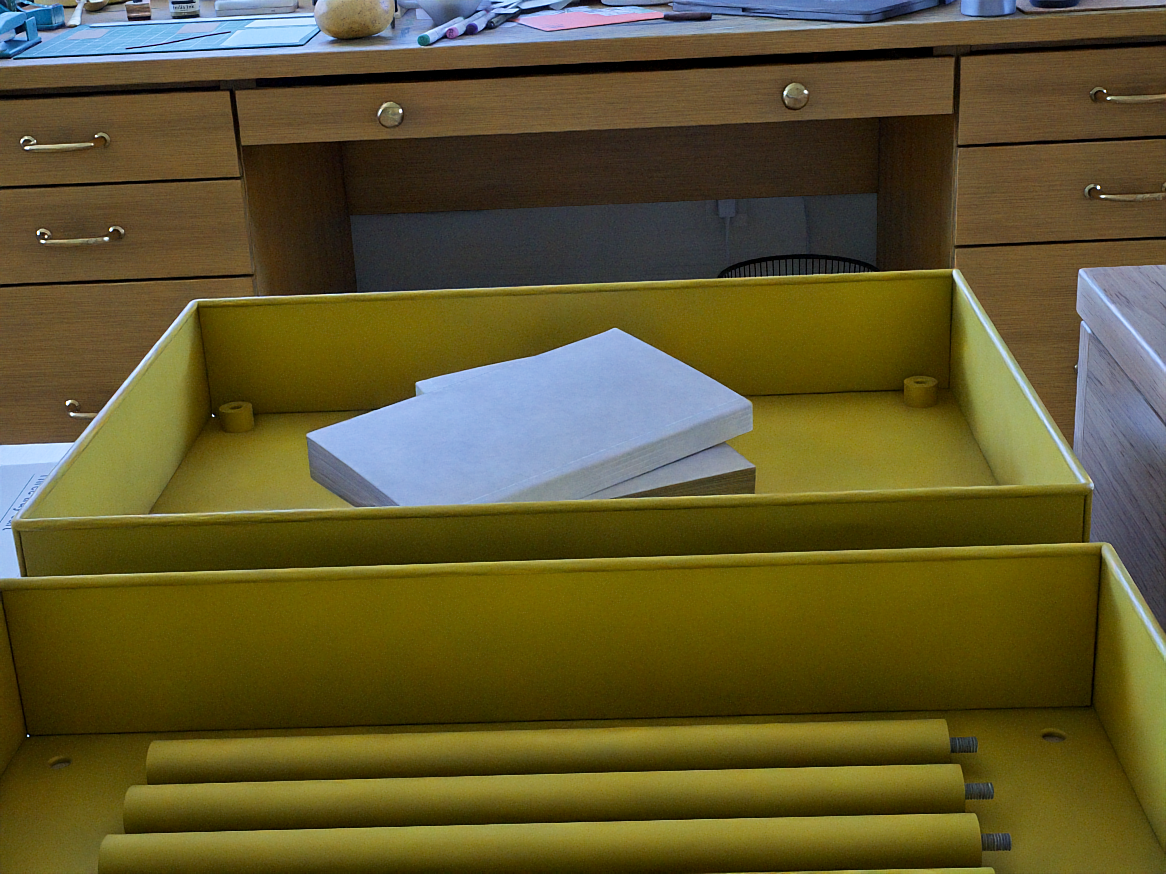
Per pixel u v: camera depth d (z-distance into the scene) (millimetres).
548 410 792
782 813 592
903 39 2124
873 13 2129
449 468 747
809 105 2167
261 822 601
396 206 2980
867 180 2936
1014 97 2155
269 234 2375
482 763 624
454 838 572
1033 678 658
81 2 2559
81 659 669
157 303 2291
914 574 644
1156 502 806
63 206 2247
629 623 655
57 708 678
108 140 2210
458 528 674
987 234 2219
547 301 949
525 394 808
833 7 2166
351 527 676
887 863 563
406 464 752
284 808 600
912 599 648
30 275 2283
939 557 640
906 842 562
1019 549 638
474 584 652
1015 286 2243
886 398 951
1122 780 615
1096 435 912
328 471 774
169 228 2253
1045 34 2116
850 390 962
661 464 773
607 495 752
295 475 891
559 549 676
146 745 672
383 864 570
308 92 2182
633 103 2173
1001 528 666
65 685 674
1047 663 655
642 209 3070
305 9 2547
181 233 2255
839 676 661
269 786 606
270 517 674
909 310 944
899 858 562
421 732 670
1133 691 602
